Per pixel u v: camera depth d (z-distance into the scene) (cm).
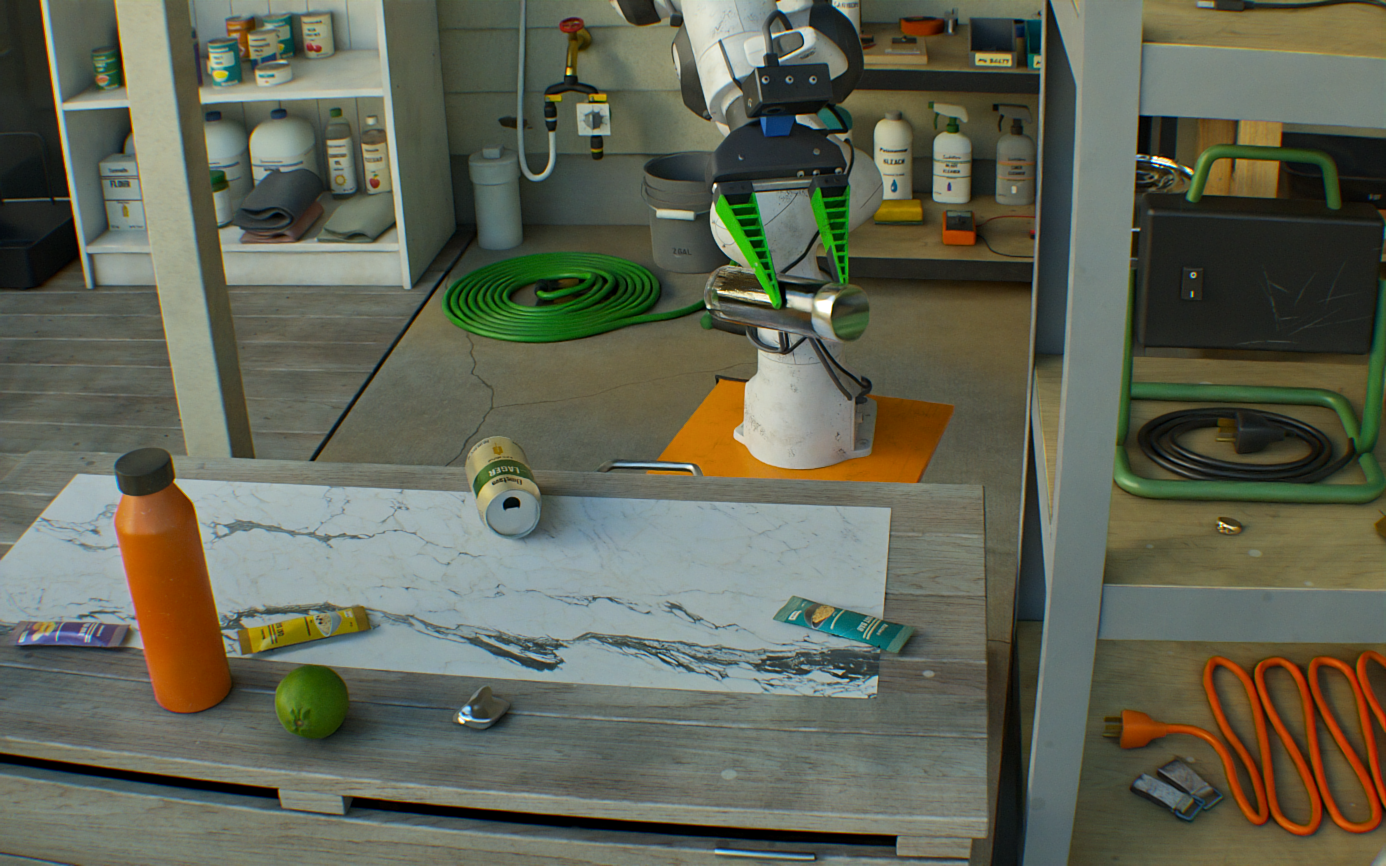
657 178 380.3
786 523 166.4
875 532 164.1
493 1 396.5
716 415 225.7
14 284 400.1
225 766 133.7
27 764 181.1
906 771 130.5
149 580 133.7
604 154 413.7
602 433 317.8
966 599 152.6
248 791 202.6
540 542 164.9
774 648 146.9
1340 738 143.9
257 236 387.6
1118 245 105.2
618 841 131.1
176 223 257.3
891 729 135.6
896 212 378.0
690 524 167.0
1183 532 123.1
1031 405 152.5
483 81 406.2
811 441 210.1
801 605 151.6
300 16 399.9
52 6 368.3
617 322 361.3
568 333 356.8
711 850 129.8
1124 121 101.3
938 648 145.7
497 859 133.5
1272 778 140.0
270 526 169.5
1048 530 125.8
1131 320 129.7
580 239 413.4
